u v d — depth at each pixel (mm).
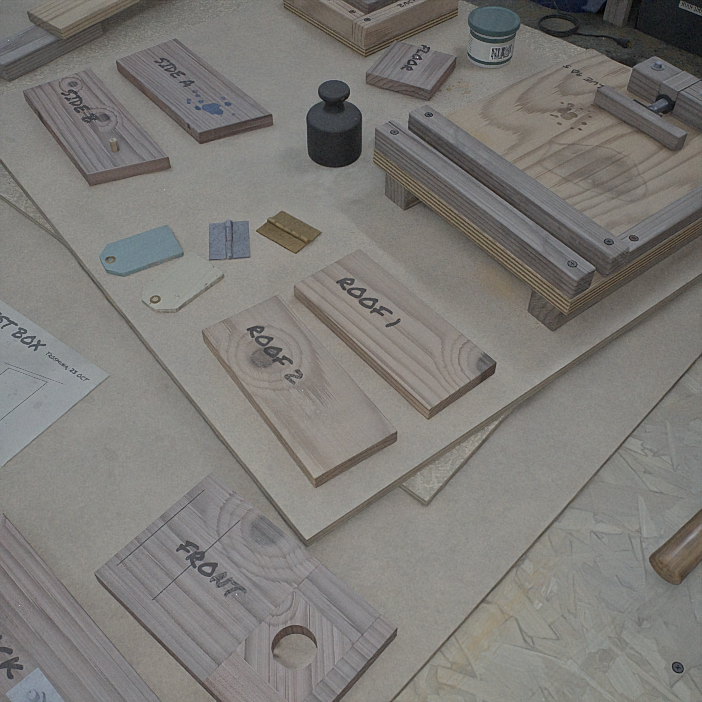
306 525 758
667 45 3205
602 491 826
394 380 848
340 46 1290
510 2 3413
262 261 980
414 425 830
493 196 908
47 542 774
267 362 857
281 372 849
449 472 813
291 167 1095
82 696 666
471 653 722
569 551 784
